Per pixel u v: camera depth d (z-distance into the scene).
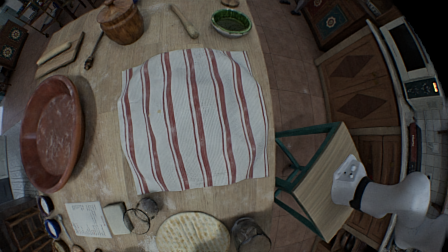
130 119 0.300
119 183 0.343
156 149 0.303
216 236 0.350
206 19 0.279
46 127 0.306
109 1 0.138
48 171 0.321
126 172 0.339
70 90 0.230
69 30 0.260
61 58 0.257
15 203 0.927
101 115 0.319
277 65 1.049
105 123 0.322
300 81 1.065
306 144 1.152
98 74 0.301
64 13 0.811
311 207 0.427
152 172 0.312
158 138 0.297
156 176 0.314
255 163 0.329
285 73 1.059
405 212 0.100
